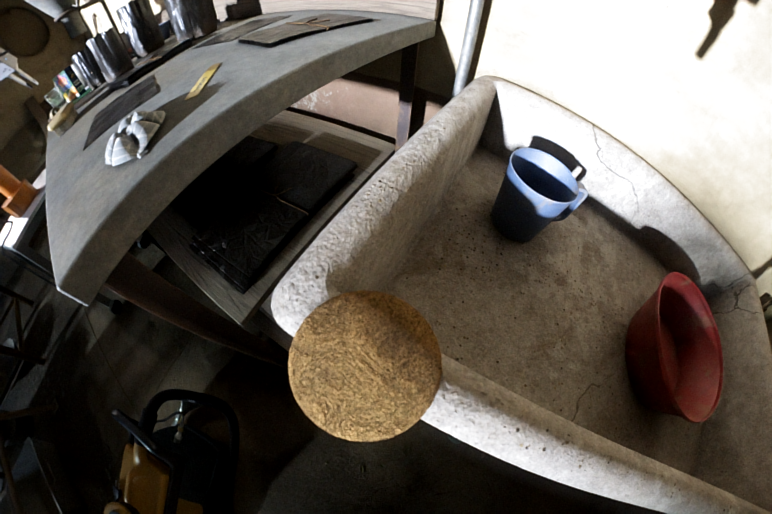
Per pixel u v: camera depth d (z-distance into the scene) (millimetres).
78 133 228
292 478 662
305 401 144
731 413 165
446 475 679
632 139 332
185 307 298
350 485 663
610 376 299
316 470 681
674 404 185
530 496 618
